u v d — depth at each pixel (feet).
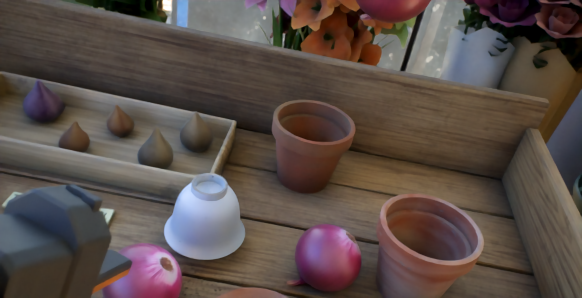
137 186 2.241
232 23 8.066
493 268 2.249
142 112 2.594
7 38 2.601
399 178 2.655
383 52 8.095
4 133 2.382
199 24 8.127
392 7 1.549
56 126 2.486
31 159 2.222
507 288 2.169
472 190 2.677
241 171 2.483
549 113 2.830
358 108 2.629
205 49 2.530
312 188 2.415
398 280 1.896
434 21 7.760
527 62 2.719
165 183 2.215
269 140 2.730
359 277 2.076
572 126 4.032
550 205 2.220
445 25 7.781
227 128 2.590
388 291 1.973
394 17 1.584
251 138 2.716
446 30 7.821
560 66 2.651
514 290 2.167
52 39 2.581
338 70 2.525
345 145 2.277
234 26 8.089
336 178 2.566
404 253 1.785
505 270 2.277
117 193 2.240
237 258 2.048
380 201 2.479
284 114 2.435
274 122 2.290
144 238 2.052
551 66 2.672
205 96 2.674
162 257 1.704
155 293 1.642
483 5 2.730
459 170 2.782
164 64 2.596
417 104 2.587
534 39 2.735
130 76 2.652
